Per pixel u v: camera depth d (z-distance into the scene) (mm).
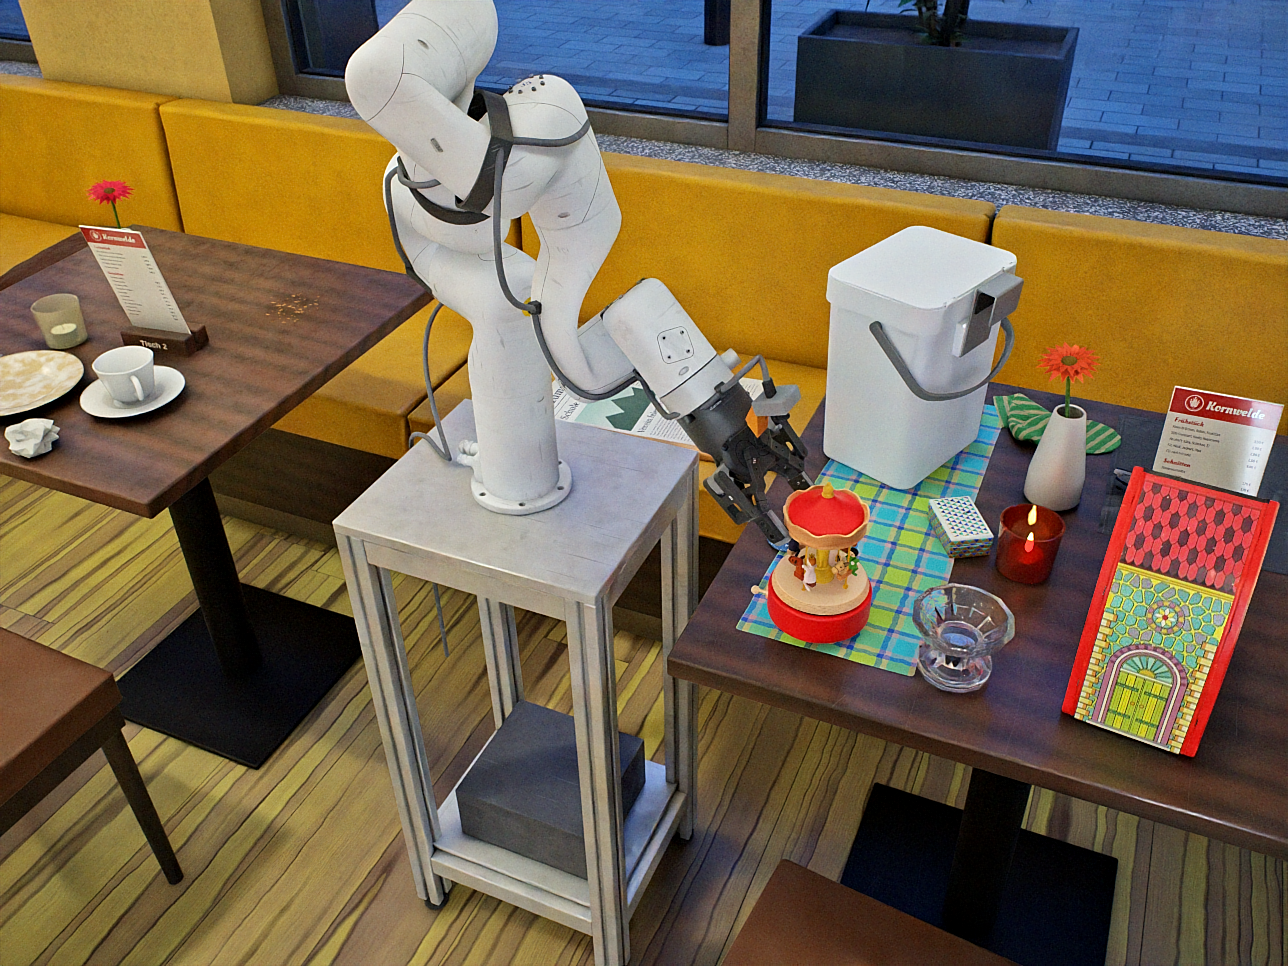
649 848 1734
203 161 2673
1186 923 1760
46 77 2872
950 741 1105
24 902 1848
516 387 1292
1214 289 1893
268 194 2635
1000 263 1362
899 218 2053
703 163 2325
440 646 2306
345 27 4994
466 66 1014
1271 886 1808
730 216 2189
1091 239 1934
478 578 1322
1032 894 1794
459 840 1742
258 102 2743
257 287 1968
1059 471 1358
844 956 1232
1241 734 1100
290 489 2464
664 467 1450
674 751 1776
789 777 2011
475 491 1402
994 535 1359
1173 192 2078
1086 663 1077
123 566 2543
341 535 1383
